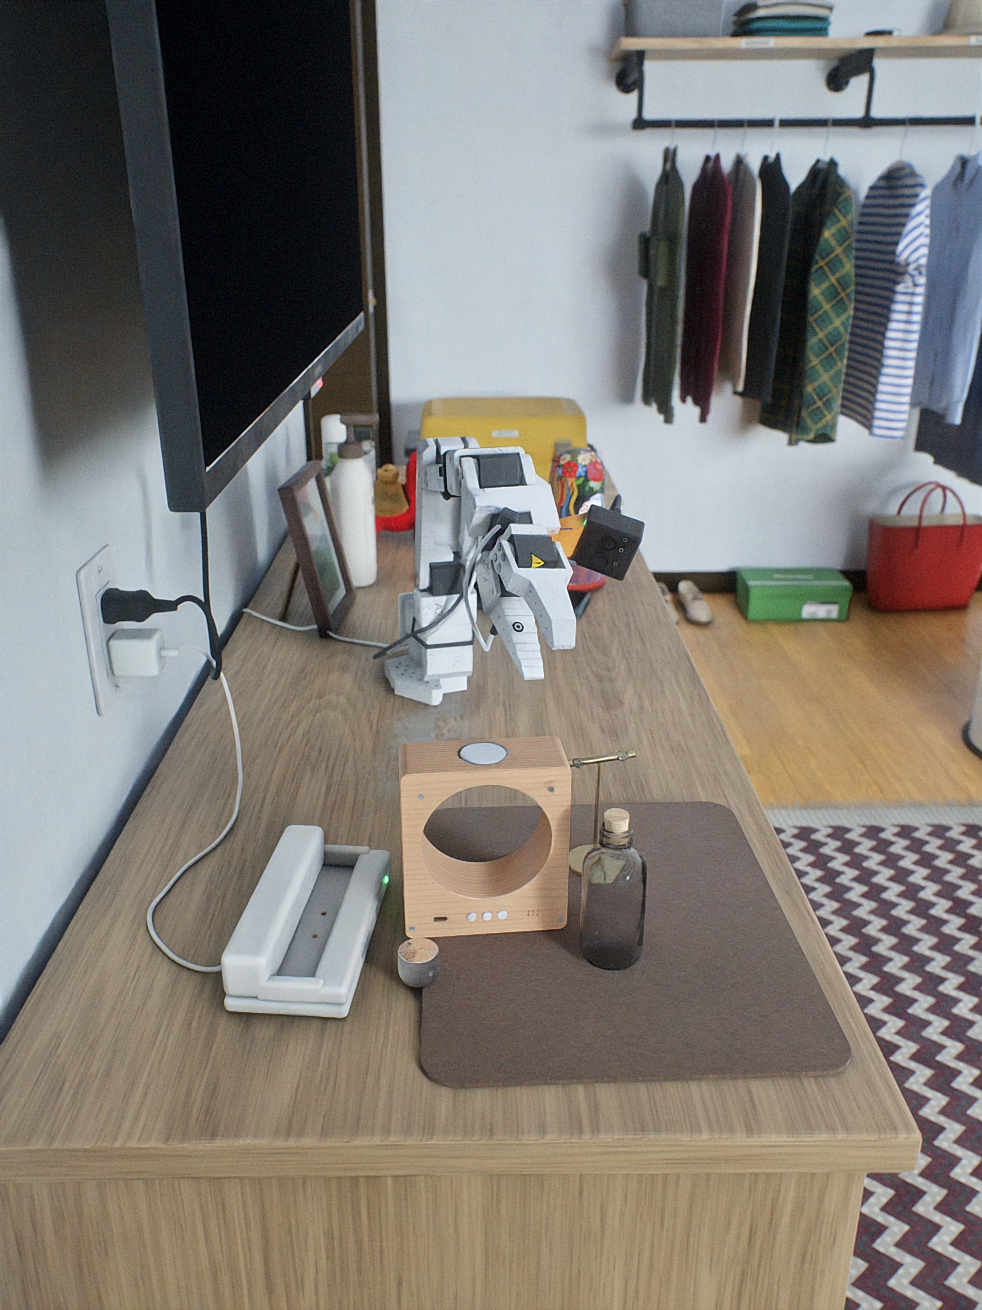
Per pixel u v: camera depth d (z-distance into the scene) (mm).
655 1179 593
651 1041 622
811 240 3103
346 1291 622
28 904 705
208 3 634
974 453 3185
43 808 729
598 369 3568
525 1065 605
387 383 3559
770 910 737
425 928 704
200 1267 613
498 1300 626
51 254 751
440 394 3592
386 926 726
